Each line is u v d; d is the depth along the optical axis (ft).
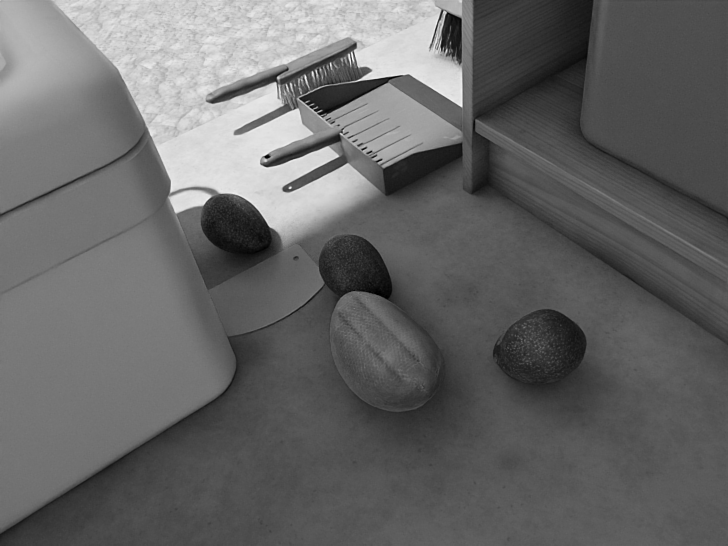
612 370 2.120
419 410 2.111
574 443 1.963
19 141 1.312
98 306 1.686
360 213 2.820
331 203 2.892
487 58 2.369
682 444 1.917
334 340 2.098
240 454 2.086
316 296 2.517
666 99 1.917
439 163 2.942
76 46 1.471
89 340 1.735
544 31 2.470
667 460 1.890
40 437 1.839
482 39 2.297
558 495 1.861
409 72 3.579
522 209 2.703
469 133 2.580
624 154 2.175
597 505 1.827
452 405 2.108
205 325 1.996
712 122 1.828
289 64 3.403
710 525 1.751
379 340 2.008
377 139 3.163
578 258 2.475
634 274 2.334
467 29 2.263
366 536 1.852
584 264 2.450
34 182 1.374
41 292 1.559
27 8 1.652
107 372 1.844
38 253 1.473
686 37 1.756
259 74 3.310
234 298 2.559
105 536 1.955
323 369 2.274
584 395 2.070
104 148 1.423
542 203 2.575
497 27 2.306
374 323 2.057
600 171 2.212
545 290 2.388
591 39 2.060
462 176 2.902
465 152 2.675
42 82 1.356
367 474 1.982
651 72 1.910
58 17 1.617
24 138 1.315
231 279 2.635
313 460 2.038
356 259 2.312
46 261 1.496
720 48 1.691
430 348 1.975
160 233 1.681
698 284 2.099
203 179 3.143
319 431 2.106
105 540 1.946
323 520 1.901
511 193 2.719
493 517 1.842
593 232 2.405
